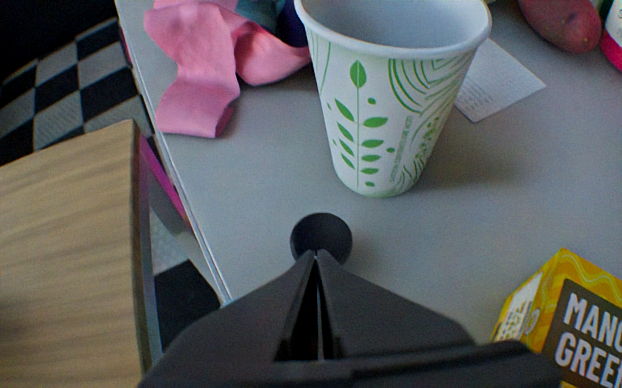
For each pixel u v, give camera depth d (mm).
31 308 221
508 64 275
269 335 64
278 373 50
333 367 51
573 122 241
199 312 1129
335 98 160
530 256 192
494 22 309
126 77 1757
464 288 187
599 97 254
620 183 210
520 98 254
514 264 191
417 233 206
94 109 1657
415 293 188
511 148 231
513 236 199
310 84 271
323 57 144
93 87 1752
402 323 64
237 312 76
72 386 193
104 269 235
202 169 238
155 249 1249
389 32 190
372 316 69
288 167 234
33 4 1750
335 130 183
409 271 195
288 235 211
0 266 240
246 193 227
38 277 234
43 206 266
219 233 214
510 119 244
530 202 209
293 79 275
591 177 215
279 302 80
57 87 1806
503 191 215
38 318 217
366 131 166
